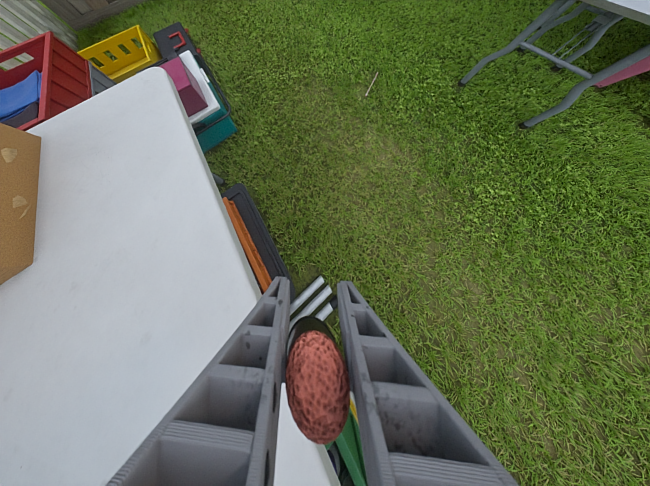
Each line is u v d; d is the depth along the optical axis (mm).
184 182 339
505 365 624
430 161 957
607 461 528
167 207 321
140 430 210
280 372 55
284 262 810
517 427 572
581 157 906
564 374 604
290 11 1672
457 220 832
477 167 916
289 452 194
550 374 610
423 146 998
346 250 817
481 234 794
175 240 296
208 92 941
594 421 565
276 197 946
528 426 564
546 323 666
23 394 231
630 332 639
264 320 65
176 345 239
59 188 355
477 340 655
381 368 52
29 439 214
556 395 585
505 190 853
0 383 238
